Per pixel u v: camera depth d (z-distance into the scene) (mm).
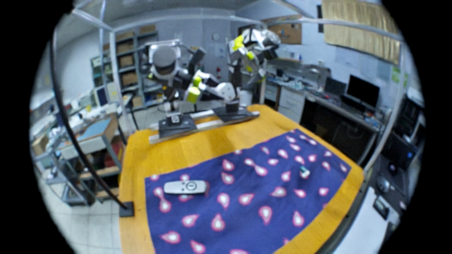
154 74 298
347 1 616
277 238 247
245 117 783
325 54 1501
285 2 330
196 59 296
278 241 239
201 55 291
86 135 590
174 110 662
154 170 465
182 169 480
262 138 654
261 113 906
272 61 2636
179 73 314
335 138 1664
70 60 1392
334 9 905
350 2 586
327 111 1363
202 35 3156
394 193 173
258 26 2588
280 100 2044
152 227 263
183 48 3126
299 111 1745
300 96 1662
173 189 375
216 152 571
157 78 309
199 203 359
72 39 1080
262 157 536
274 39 378
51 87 1007
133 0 1173
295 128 731
